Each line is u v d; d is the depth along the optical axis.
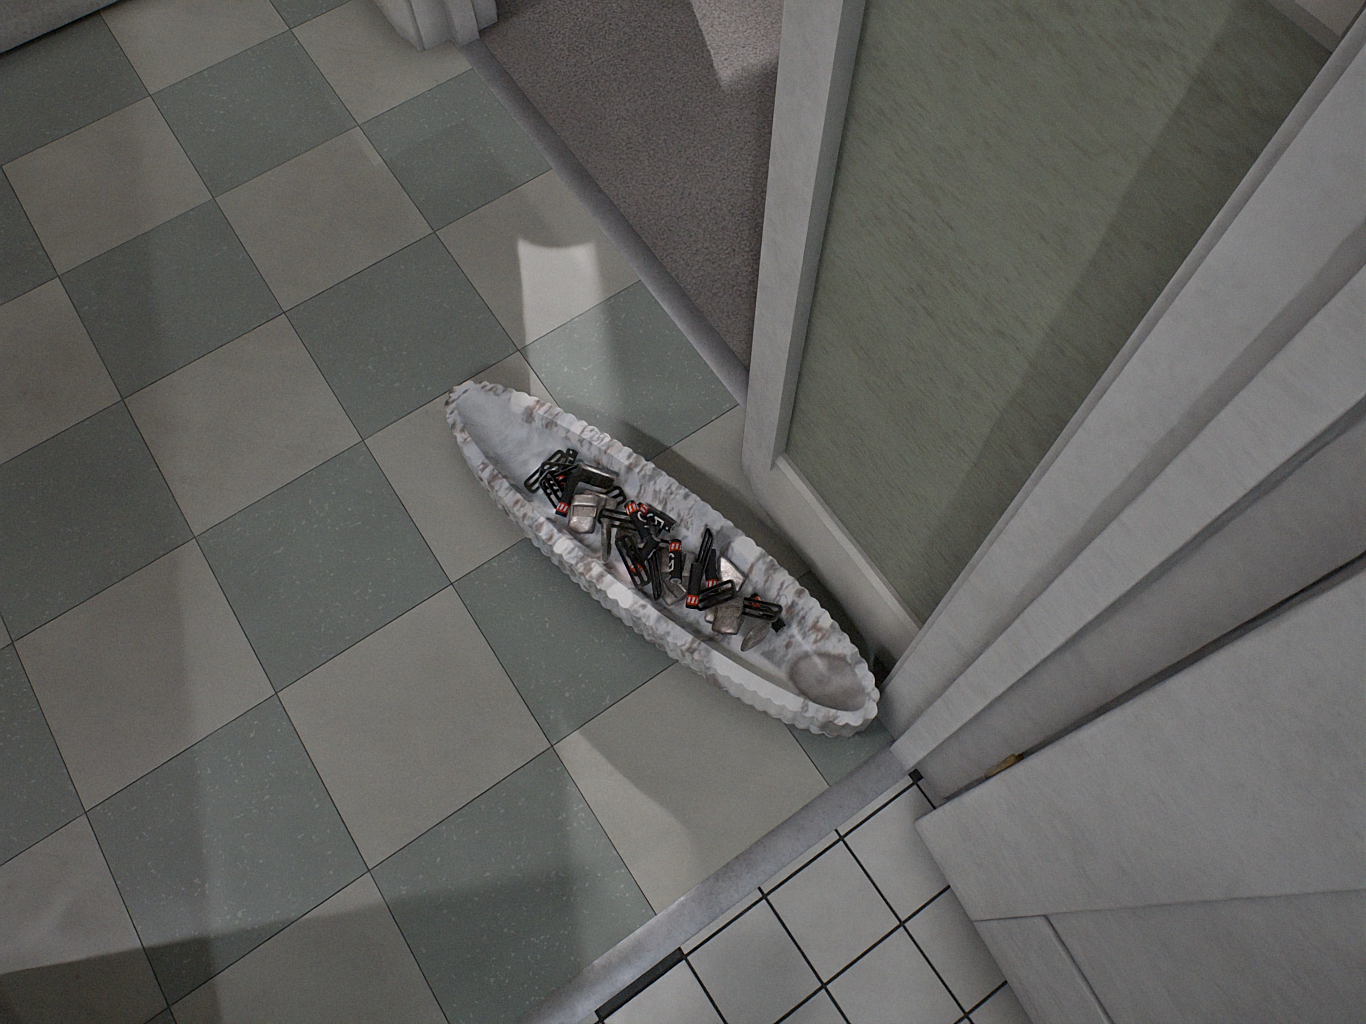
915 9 0.560
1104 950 0.771
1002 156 0.564
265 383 1.337
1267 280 0.380
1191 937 0.626
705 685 1.176
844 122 0.680
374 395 1.327
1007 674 0.751
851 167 0.703
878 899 1.085
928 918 1.077
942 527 0.889
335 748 1.152
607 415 1.313
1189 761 0.522
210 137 1.498
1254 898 0.537
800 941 1.069
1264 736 0.454
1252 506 0.452
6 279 1.403
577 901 1.086
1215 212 0.461
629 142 1.488
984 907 0.997
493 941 1.072
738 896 1.086
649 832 1.113
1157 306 0.445
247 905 1.087
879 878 1.093
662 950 1.065
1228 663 0.454
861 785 1.128
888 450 0.899
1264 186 0.360
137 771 1.143
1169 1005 0.705
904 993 1.050
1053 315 0.600
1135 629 0.590
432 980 1.058
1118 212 0.512
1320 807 0.441
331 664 1.189
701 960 1.063
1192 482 0.459
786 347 0.923
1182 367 0.443
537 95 1.525
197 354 1.354
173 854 1.108
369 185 1.462
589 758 1.144
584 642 1.196
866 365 0.847
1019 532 0.646
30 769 1.145
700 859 1.102
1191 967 0.645
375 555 1.242
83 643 1.201
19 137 1.501
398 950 1.069
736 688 1.101
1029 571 0.663
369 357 1.350
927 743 1.011
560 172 1.465
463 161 1.477
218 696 1.175
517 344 1.356
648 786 1.132
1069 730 0.755
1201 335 0.423
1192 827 0.551
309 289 1.392
